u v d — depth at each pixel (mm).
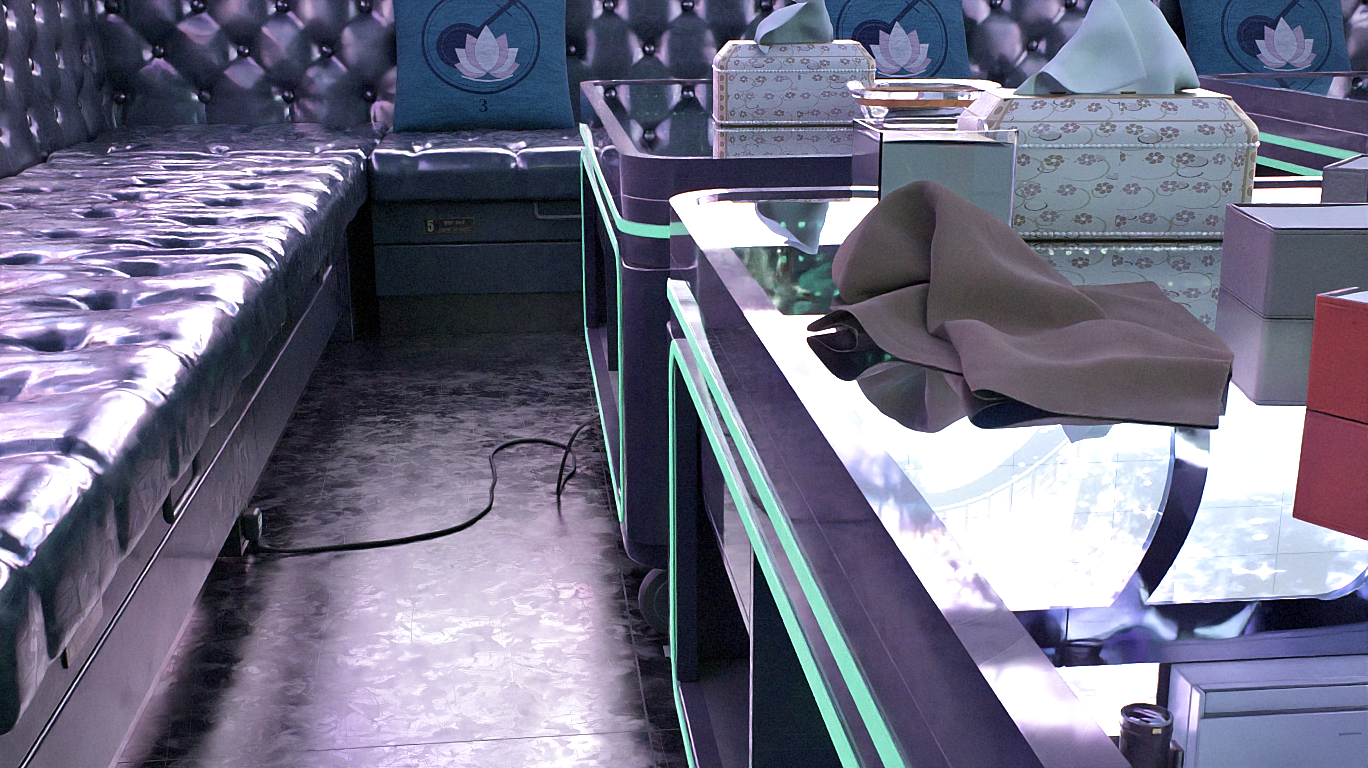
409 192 3262
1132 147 1127
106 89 3765
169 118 3801
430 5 3702
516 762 1585
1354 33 4101
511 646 1855
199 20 3774
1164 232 1144
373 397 2940
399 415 2820
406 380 3061
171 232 2232
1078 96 1148
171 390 1476
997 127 1130
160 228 2255
